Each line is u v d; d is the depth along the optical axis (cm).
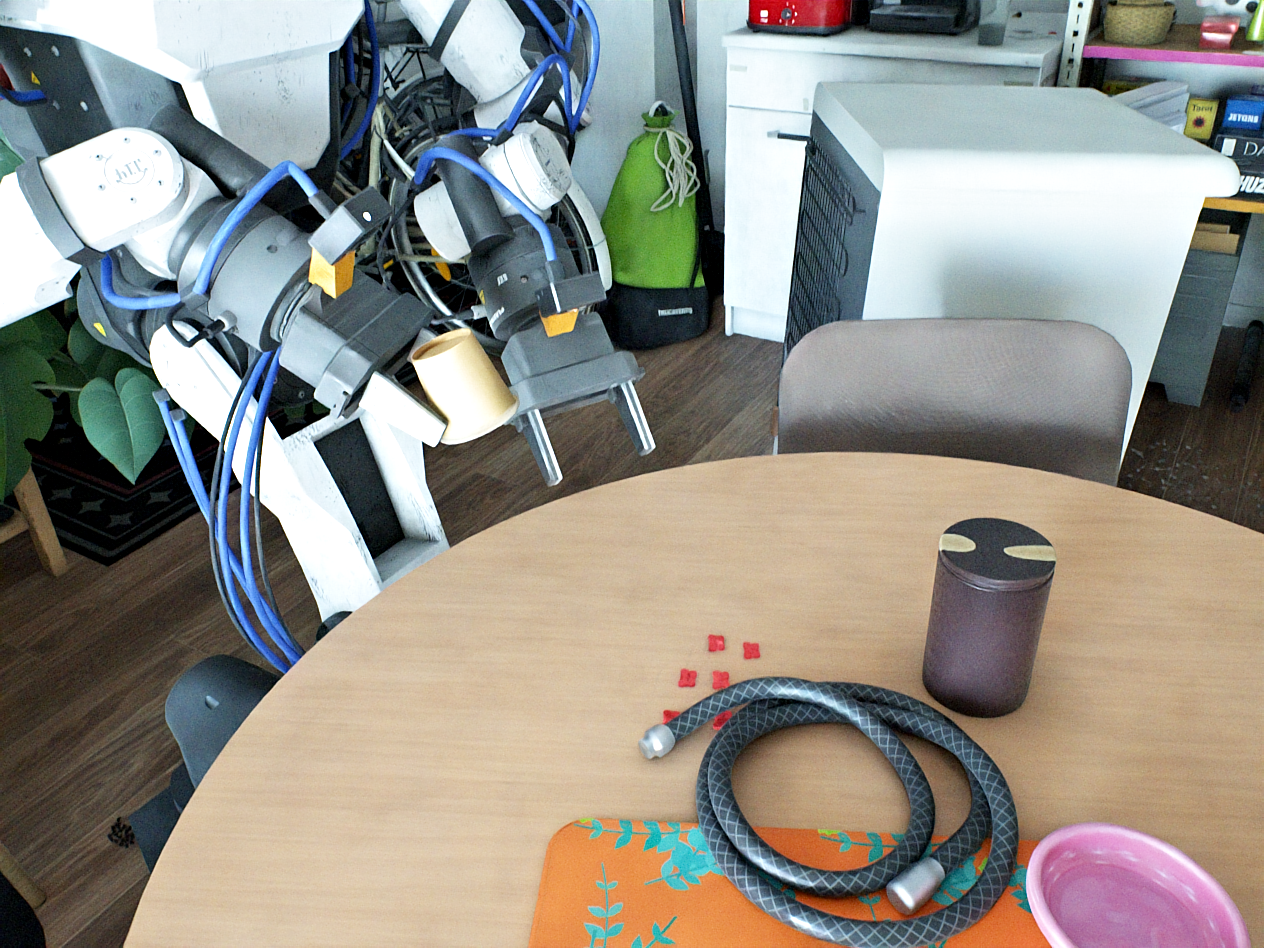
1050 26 270.4
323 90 90.7
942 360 125.0
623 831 72.8
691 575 98.1
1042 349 123.0
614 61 350.9
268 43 83.9
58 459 269.6
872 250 158.6
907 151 153.9
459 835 73.5
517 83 111.0
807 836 72.0
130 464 138.4
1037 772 76.6
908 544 101.2
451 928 67.3
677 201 304.5
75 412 148.8
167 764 179.5
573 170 379.2
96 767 179.4
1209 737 79.0
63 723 188.7
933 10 266.7
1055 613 91.8
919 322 125.0
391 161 292.8
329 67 91.8
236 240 71.2
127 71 79.0
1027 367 123.8
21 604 218.9
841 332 124.1
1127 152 156.6
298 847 73.1
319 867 71.6
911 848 68.9
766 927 66.1
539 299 84.2
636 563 100.0
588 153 372.6
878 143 156.9
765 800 75.3
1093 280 162.0
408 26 260.4
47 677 199.3
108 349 138.4
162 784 175.7
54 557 224.7
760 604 94.2
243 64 83.0
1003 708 81.0
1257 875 68.7
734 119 287.6
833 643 89.4
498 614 94.2
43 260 68.5
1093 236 158.4
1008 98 187.3
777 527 104.4
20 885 152.7
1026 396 124.9
